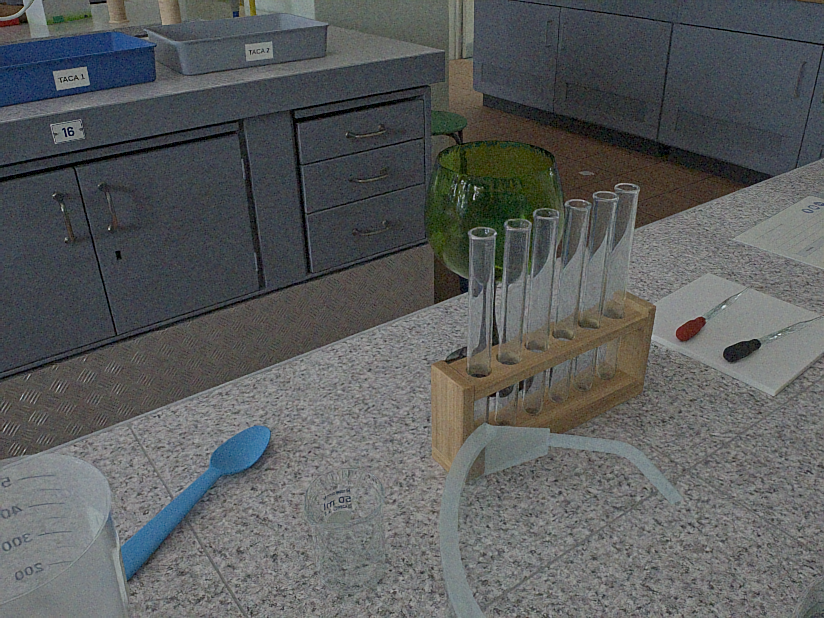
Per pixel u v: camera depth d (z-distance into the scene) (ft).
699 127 11.647
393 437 1.788
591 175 11.998
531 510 1.568
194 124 5.245
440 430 1.644
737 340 2.112
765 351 2.058
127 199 5.250
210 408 1.900
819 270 2.539
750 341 2.038
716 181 11.688
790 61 10.126
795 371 1.969
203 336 6.078
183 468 1.699
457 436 1.585
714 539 1.485
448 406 1.580
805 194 3.185
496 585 1.397
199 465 1.708
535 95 14.379
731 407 1.868
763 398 1.899
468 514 1.561
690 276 2.512
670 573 1.413
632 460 1.701
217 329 6.133
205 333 6.078
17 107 4.814
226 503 1.598
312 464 1.706
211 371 6.261
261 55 5.776
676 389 1.941
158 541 1.475
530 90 14.450
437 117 8.828
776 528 1.507
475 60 15.488
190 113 5.196
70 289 5.256
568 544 1.483
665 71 11.839
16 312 5.088
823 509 1.550
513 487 1.630
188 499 1.566
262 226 6.004
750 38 10.494
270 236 6.086
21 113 4.668
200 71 5.571
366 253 6.768
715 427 1.800
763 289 2.422
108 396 5.770
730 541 1.480
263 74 5.539
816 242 2.736
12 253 4.919
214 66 5.612
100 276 5.355
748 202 3.107
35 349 5.272
